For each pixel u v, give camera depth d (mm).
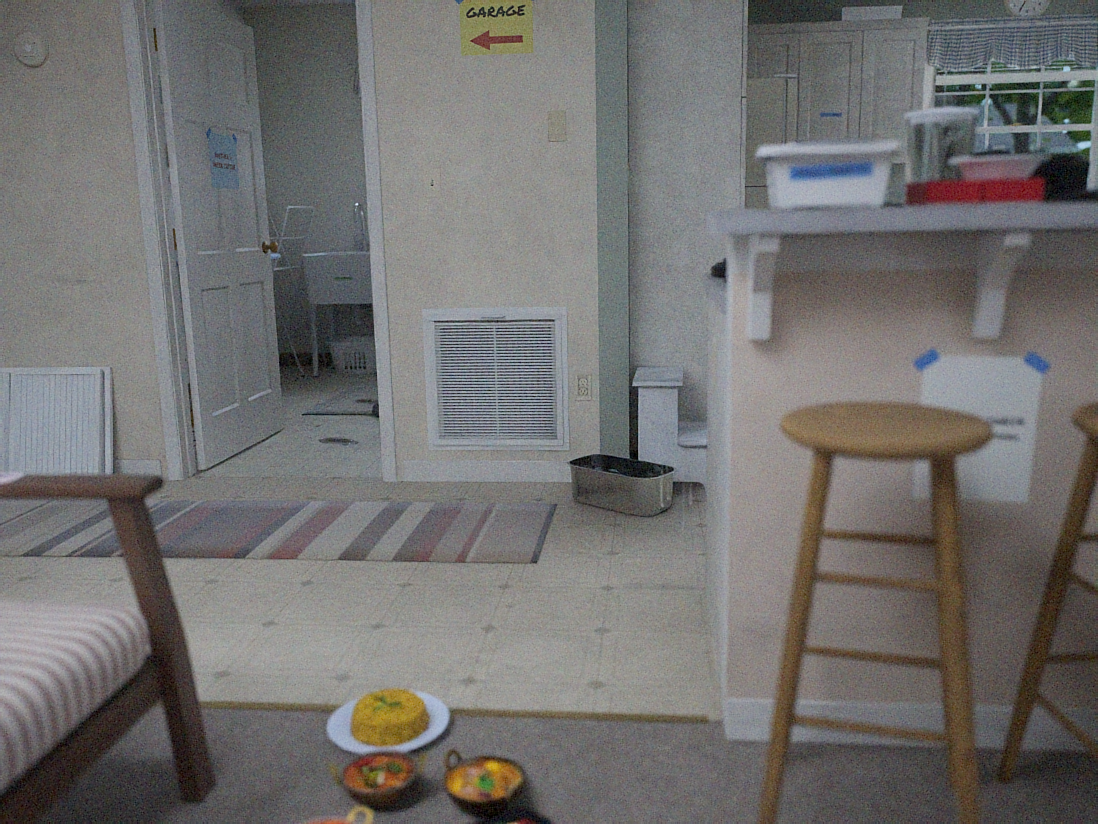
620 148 3769
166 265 4082
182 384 4199
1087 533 1722
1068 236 1782
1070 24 5908
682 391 4086
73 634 1606
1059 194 1758
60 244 4074
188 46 4181
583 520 3536
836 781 1881
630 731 2081
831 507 1928
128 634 1686
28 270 4111
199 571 3102
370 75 3793
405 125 3834
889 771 1911
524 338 3947
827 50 5867
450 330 3968
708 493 2677
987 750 1977
